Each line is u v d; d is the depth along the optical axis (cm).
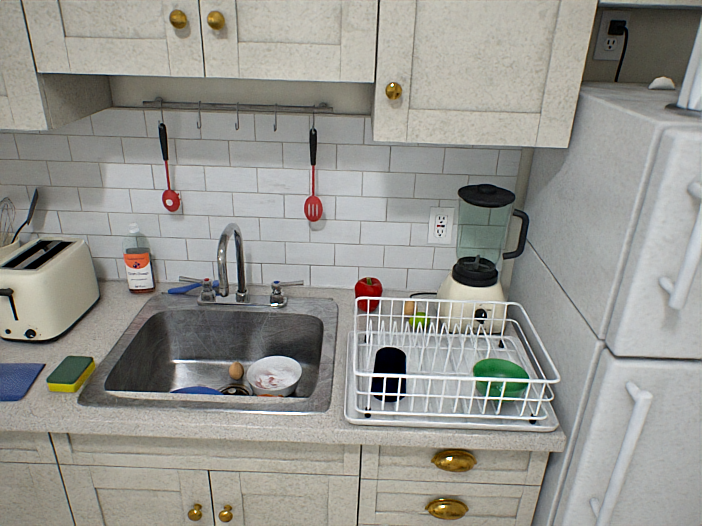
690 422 101.0
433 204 153.5
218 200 154.5
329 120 143.9
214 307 152.3
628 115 92.7
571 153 116.9
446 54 106.8
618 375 96.7
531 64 107.2
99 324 143.1
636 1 101.2
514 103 110.6
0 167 151.8
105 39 106.4
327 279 164.8
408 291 164.9
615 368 96.2
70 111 123.0
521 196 152.8
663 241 85.3
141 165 150.5
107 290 160.1
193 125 145.3
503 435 109.6
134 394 118.0
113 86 142.3
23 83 110.4
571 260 114.9
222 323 152.6
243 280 150.6
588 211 107.3
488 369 120.1
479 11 103.3
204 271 164.6
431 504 125.1
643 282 88.5
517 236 158.2
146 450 121.3
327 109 138.6
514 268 155.4
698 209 82.8
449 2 102.8
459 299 140.2
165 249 161.7
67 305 137.3
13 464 123.2
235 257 162.3
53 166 151.3
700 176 80.6
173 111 143.8
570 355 113.6
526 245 145.3
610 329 96.5
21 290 127.4
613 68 137.4
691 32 133.3
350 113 143.9
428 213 154.7
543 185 133.7
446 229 156.1
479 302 134.2
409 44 105.4
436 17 104.0
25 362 127.3
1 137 148.0
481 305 140.0
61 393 117.6
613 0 101.2
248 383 150.1
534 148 141.5
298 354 155.9
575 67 106.5
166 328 152.1
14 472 124.3
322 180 151.2
